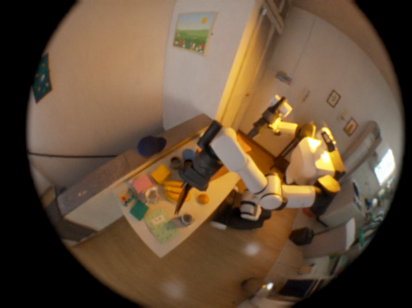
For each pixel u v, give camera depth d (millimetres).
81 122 787
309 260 590
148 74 1330
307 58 1106
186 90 1342
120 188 558
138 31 804
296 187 342
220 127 338
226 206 1177
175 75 1358
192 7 747
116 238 582
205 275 585
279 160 1772
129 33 739
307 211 1358
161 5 720
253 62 1060
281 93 1620
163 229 479
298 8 719
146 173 713
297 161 509
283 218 1294
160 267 538
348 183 991
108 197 533
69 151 680
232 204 1209
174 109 1690
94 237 388
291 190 336
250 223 1076
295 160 536
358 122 828
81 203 286
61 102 412
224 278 569
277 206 309
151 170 742
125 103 1290
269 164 2064
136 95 1373
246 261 780
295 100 1513
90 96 780
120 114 1306
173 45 1143
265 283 356
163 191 666
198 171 345
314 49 963
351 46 469
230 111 1422
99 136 1131
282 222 1242
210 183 806
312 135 541
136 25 727
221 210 1130
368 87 506
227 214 1106
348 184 978
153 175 673
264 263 739
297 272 464
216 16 693
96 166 1233
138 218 462
